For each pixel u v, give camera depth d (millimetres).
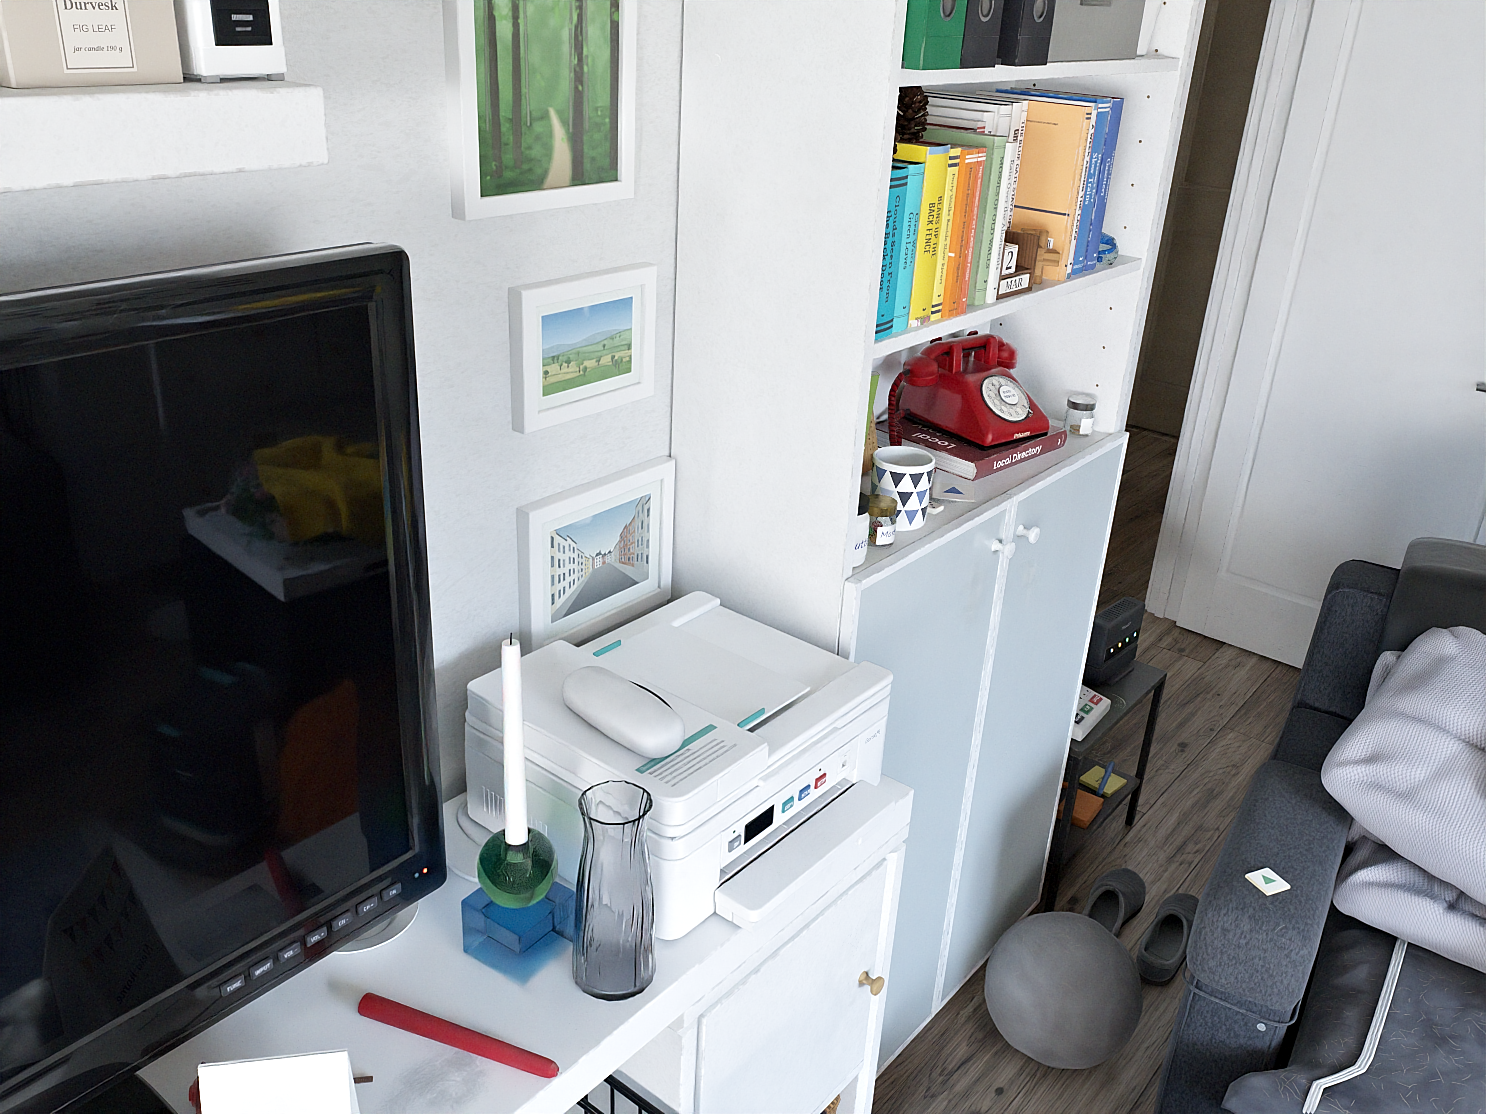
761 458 1527
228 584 949
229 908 1044
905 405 1970
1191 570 3649
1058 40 1536
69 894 924
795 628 1576
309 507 985
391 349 992
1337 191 3107
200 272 862
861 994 1599
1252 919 1690
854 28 1273
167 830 974
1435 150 2949
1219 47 4781
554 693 1345
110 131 723
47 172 704
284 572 985
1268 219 3228
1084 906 2580
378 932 1248
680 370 1569
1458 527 3161
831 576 1512
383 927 1254
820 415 1450
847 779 1467
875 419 1970
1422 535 3221
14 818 873
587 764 1249
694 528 1638
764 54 1351
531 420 1387
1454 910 1809
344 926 1145
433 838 1202
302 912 1109
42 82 724
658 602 1671
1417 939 1833
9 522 809
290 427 950
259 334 906
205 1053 1107
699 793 1208
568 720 1299
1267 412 3377
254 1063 925
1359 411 3228
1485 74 2843
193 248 1051
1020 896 2373
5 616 825
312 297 923
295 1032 1134
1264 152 3218
